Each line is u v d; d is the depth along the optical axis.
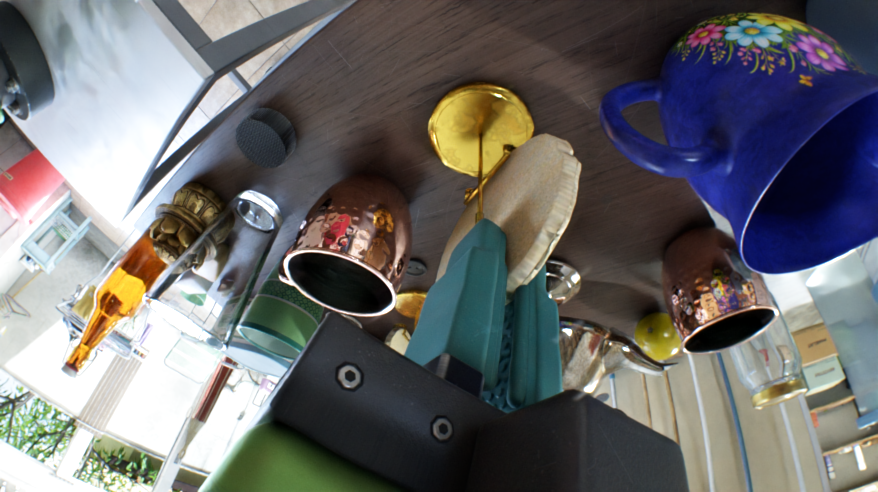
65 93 0.293
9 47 0.208
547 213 0.099
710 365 0.986
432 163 0.240
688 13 0.121
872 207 0.051
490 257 0.099
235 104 0.862
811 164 0.086
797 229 0.083
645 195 0.208
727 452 0.689
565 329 0.203
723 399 0.846
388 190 0.237
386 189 0.236
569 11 0.145
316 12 0.415
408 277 0.355
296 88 0.222
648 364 0.178
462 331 0.071
